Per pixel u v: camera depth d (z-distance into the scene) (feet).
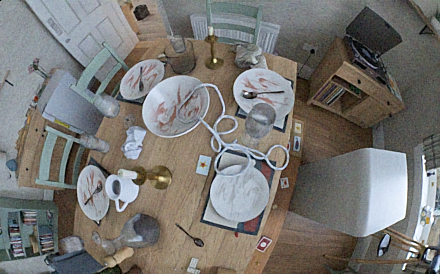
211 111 1.912
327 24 2.555
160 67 2.112
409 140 2.099
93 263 2.621
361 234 1.008
